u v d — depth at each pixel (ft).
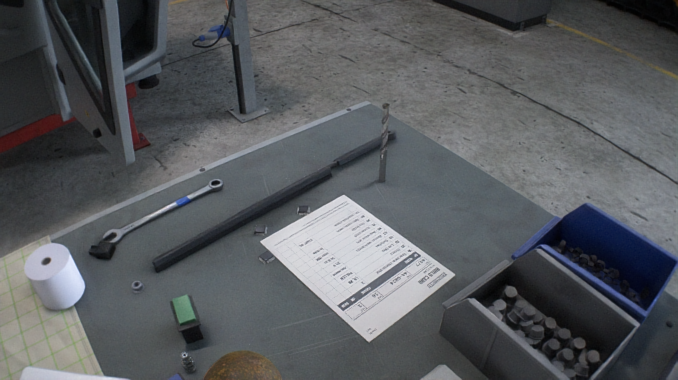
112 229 2.195
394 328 1.811
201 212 2.319
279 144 2.762
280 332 1.798
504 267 1.852
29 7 4.950
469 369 1.663
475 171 2.562
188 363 1.621
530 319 1.696
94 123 5.149
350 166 2.597
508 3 11.788
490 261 2.067
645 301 1.827
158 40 7.199
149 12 7.556
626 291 1.802
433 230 2.220
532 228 2.221
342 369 1.675
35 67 5.712
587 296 1.594
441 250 2.123
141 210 2.329
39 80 5.840
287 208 2.341
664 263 1.712
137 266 2.042
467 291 1.761
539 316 1.714
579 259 1.910
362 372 1.665
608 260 1.938
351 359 1.708
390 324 1.821
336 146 2.742
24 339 1.694
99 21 3.646
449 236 2.189
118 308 1.860
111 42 3.736
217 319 1.838
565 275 1.639
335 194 2.420
